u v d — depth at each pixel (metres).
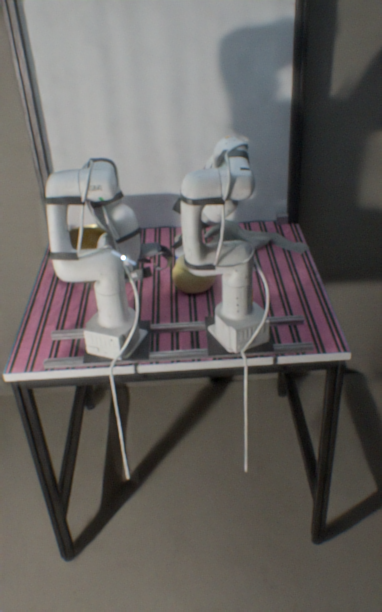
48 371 1.626
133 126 2.097
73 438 2.304
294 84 1.998
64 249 1.506
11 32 1.873
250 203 2.284
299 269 2.008
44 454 1.816
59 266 1.509
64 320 1.823
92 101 2.044
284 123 2.116
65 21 1.907
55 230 1.490
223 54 1.977
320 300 1.849
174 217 2.293
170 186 2.224
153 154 2.160
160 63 1.984
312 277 1.962
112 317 1.592
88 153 2.148
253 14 1.918
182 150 2.152
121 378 1.665
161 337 1.729
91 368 1.628
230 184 1.393
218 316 1.625
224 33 1.942
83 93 2.030
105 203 1.583
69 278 1.525
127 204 2.261
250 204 2.286
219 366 1.641
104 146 2.130
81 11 1.889
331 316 1.776
